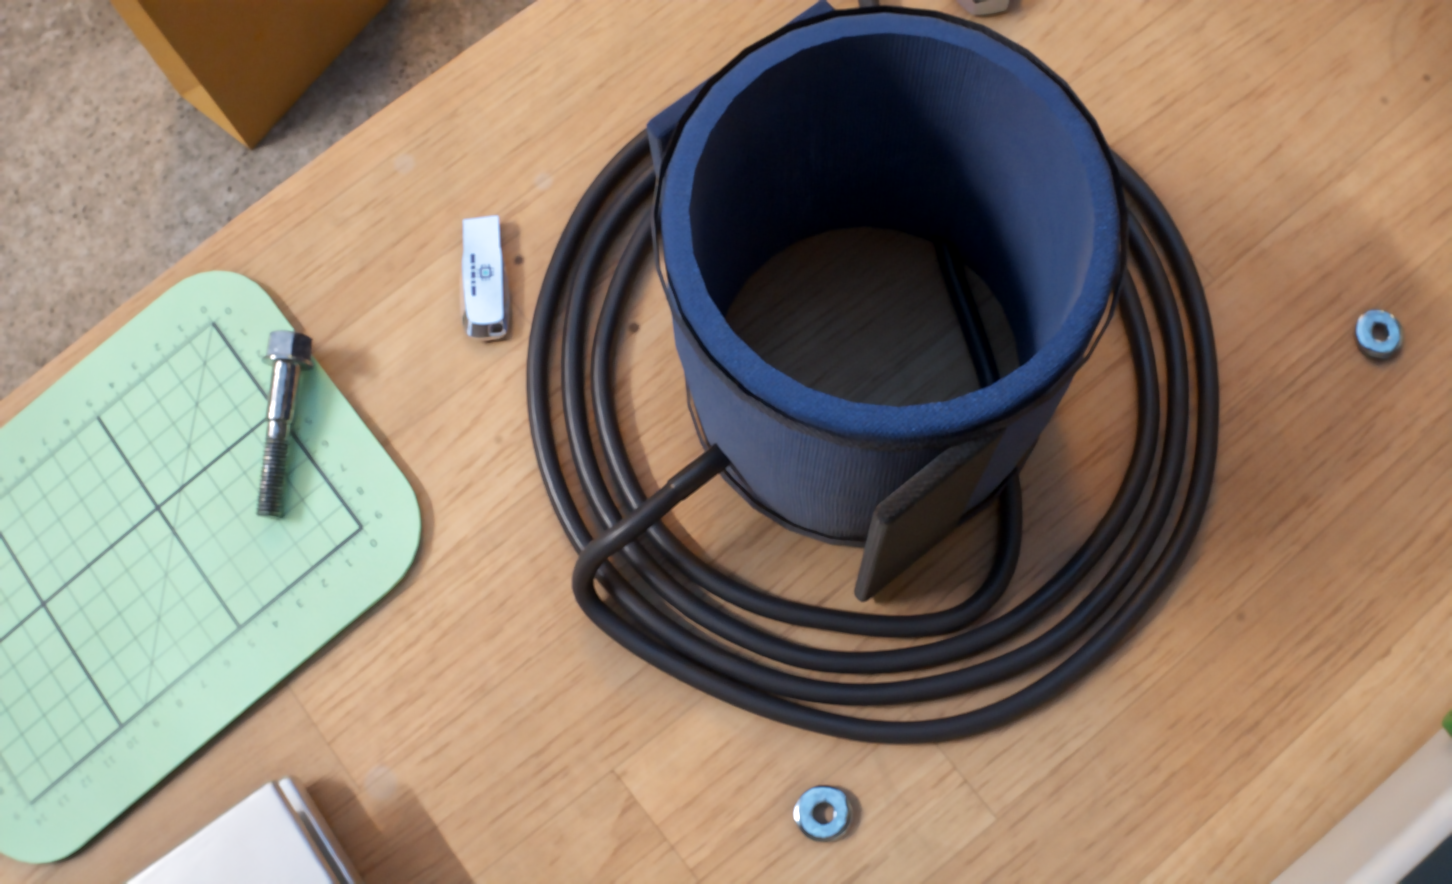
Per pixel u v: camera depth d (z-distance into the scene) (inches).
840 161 16.60
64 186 57.24
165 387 17.94
